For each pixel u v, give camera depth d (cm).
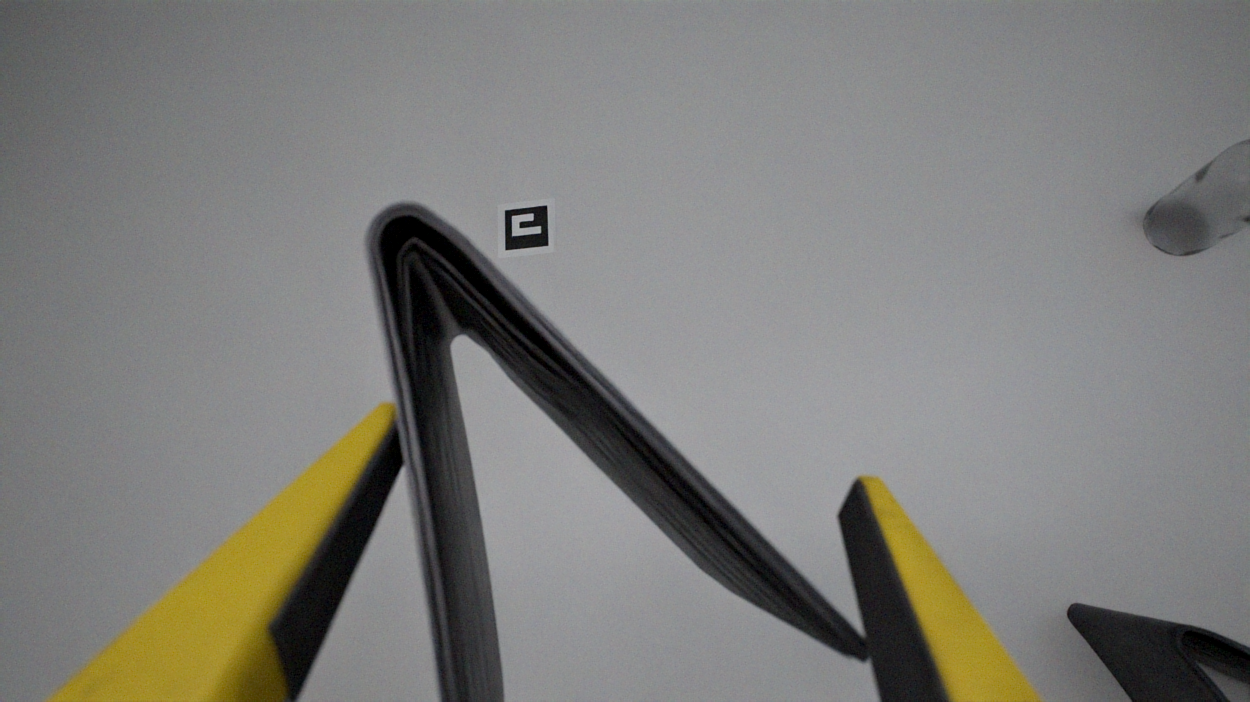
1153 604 35.3
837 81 45.3
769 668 37.2
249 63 53.2
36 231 52.3
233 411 46.0
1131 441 37.3
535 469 41.9
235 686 7.0
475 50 50.3
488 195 47.1
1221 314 38.2
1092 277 39.7
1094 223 40.5
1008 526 37.2
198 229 50.1
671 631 38.4
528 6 50.6
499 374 43.8
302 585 8.0
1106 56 42.9
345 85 51.3
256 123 51.7
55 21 57.5
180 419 46.4
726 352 41.9
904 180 42.9
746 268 43.0
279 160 50.5
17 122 55.3
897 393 39.8
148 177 51.9
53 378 48.7
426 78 50.3
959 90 43.8
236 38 54.0
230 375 46.7
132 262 50.2
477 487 42.1
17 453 47.7
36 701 43.0
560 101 48.1
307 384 45.6
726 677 37.4
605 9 49.5
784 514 39.1
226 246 49.3
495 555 40.9
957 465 38.3
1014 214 41.3
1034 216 41.1
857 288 41.7
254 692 7.4
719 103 46.2
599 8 49.6
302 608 8.1
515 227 46.2
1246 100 40.9
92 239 51.3
